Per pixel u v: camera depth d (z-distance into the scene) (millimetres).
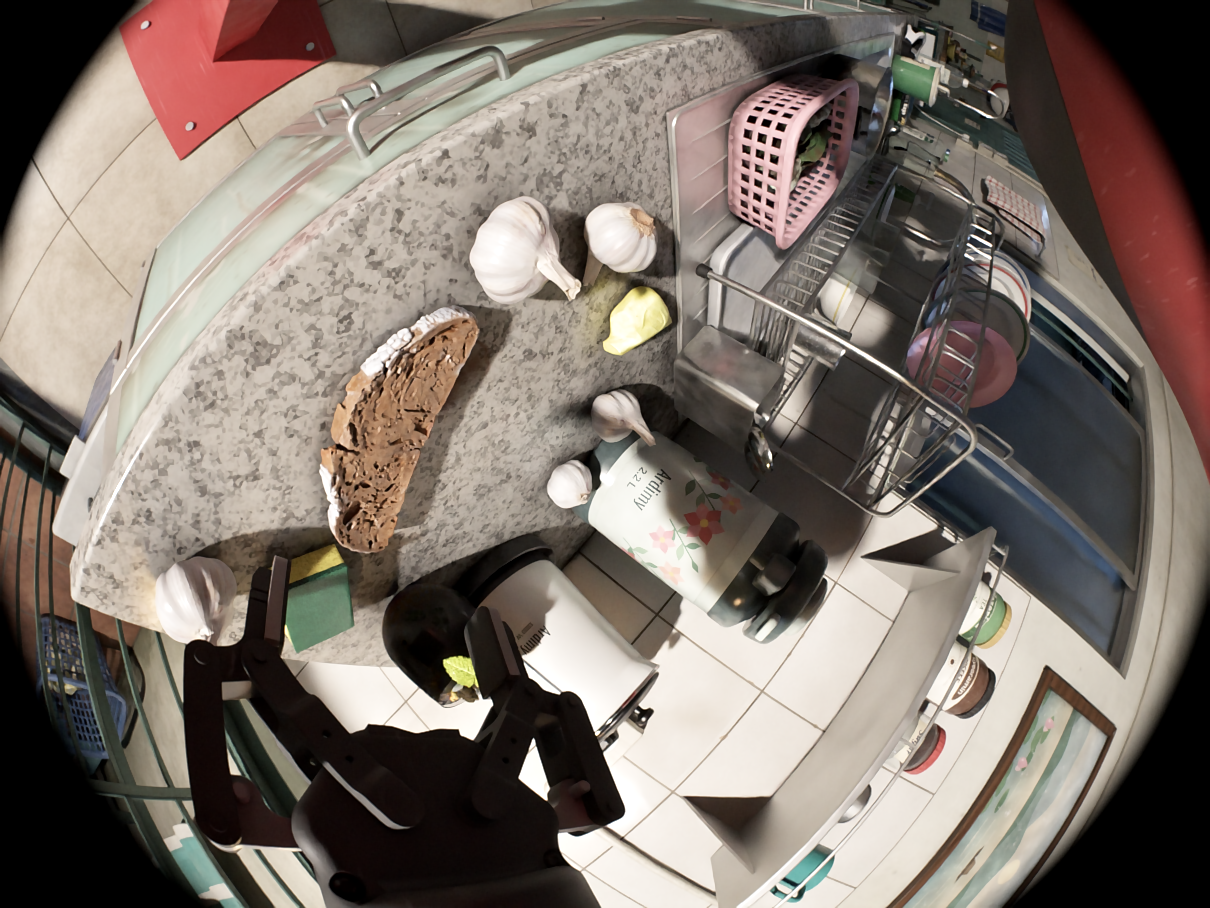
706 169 361
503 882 54
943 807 335
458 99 271
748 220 426
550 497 489
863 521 611
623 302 372
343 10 472
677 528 450
